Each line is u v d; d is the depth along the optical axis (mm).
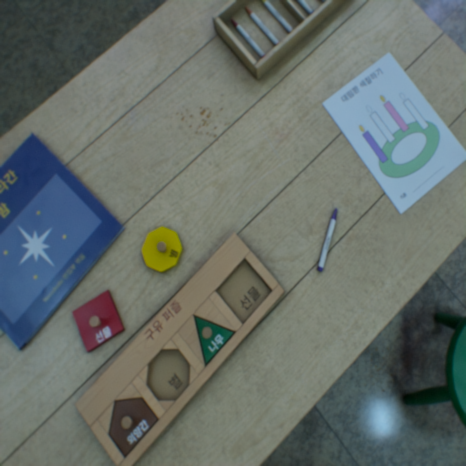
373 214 719
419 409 1146
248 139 751
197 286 680
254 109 764
